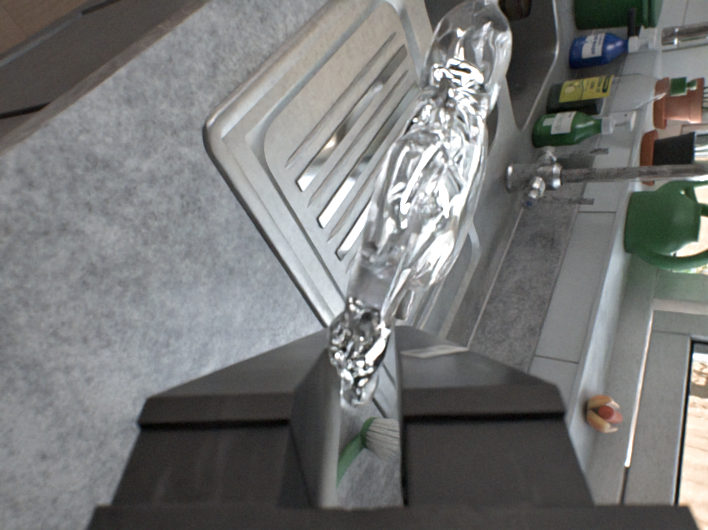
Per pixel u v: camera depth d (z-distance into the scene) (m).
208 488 0.075
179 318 0.362
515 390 0.082
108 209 0.315
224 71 0.380
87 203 0.304
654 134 1.017
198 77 0.361
